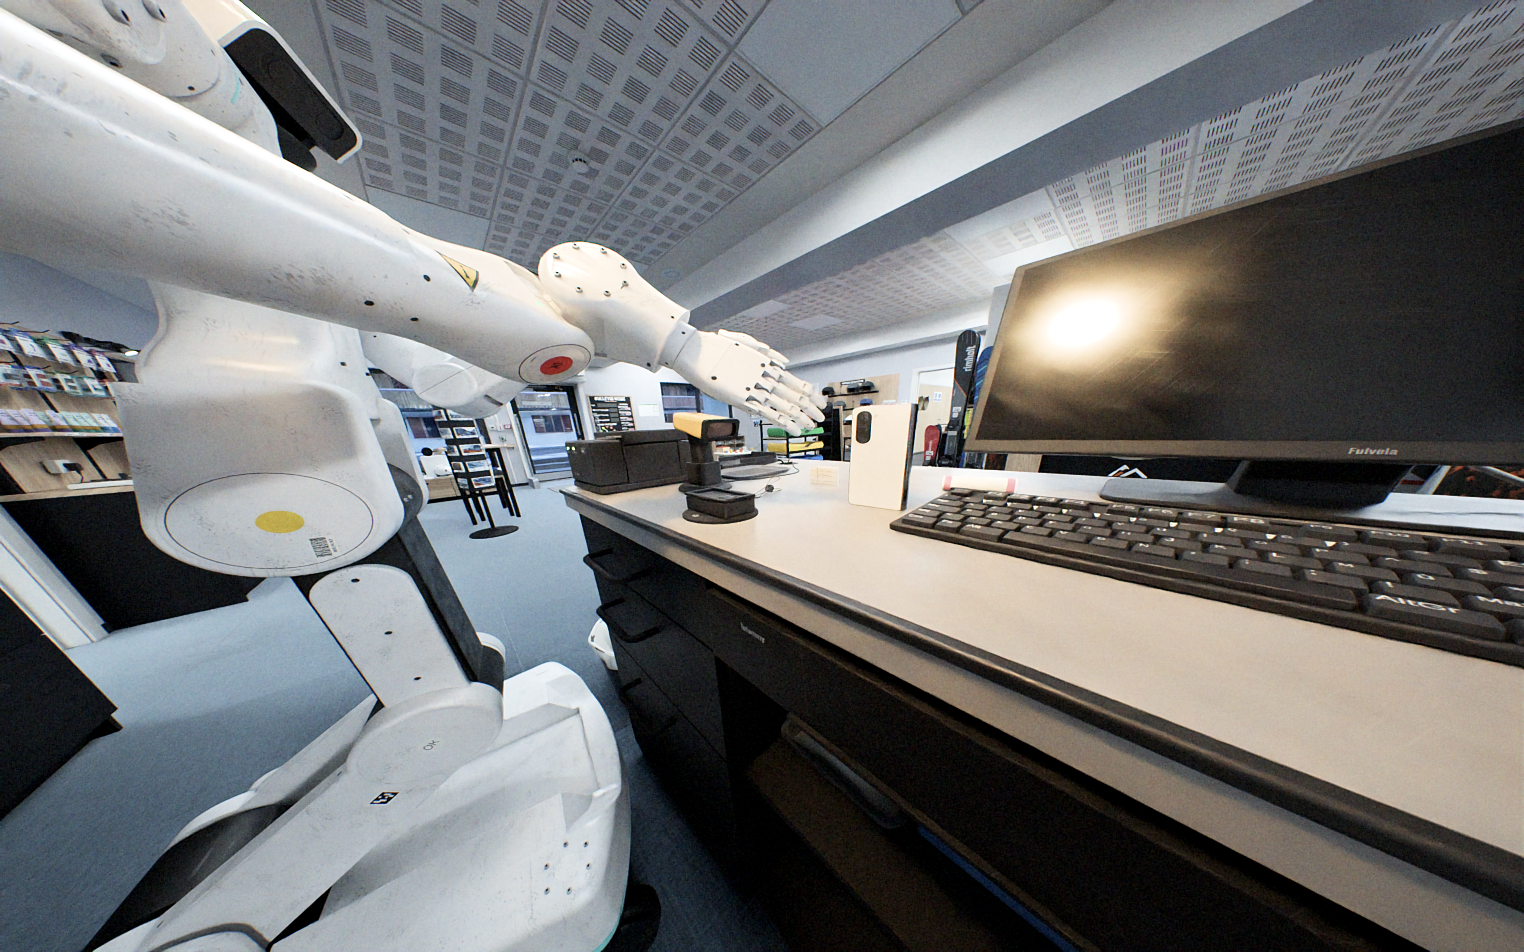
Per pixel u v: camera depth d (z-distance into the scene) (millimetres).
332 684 1230
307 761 508
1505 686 122
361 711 527
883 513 379
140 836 772
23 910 655
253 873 379
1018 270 440
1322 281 285
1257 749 104
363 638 403
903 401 5721
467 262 212
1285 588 167
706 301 3168
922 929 322
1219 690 126
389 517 364
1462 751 101
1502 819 84
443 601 473
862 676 209
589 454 535
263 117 273
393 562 409
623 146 1737
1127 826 129
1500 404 232
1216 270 325
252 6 1118
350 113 1497
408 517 430
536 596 1825
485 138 1653
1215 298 324
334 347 347
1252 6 1045
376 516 357
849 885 355
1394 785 93
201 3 252
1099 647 151
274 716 1097
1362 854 91
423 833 552
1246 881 112
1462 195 248
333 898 478
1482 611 142
